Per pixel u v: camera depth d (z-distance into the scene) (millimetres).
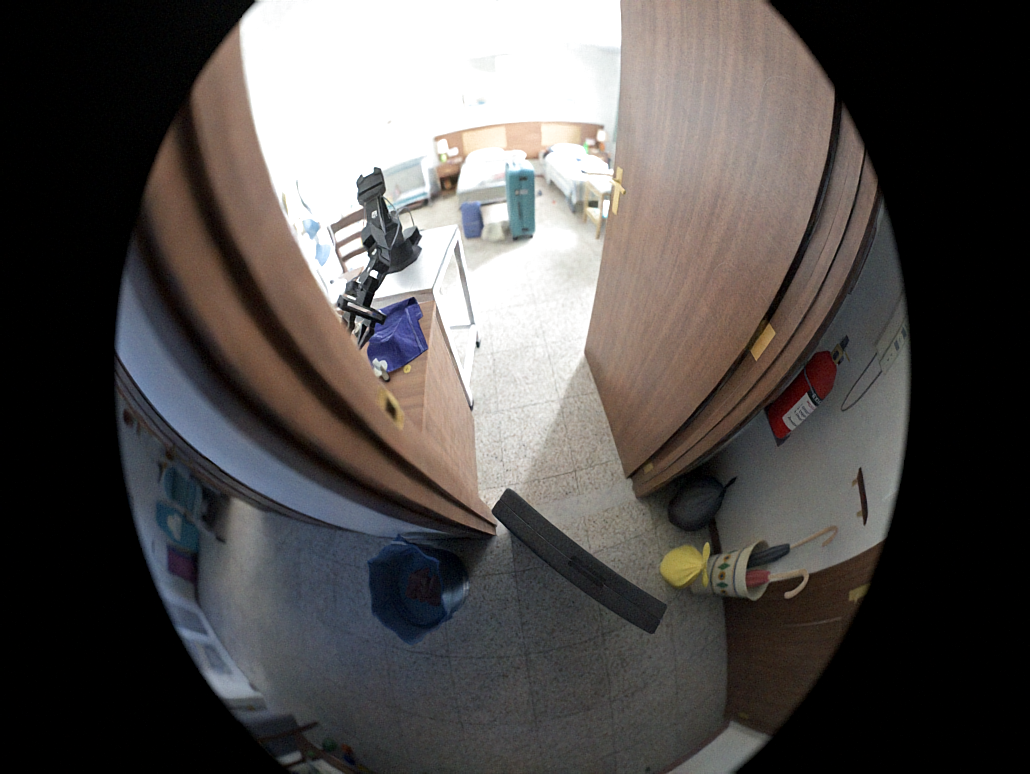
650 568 871
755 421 633
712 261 424
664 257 622
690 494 827
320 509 426
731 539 696
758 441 608
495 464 1264
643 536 969
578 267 2151
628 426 1068
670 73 274
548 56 2167
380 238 506
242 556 722
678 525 884
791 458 403
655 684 491
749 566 461
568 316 1805
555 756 327
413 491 308
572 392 1459
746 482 661
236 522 872
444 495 441
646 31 235
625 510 1059
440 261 887
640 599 415
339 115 1853
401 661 671
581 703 530
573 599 861
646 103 425
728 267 374
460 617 841
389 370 581
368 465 211
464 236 2676
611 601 429
